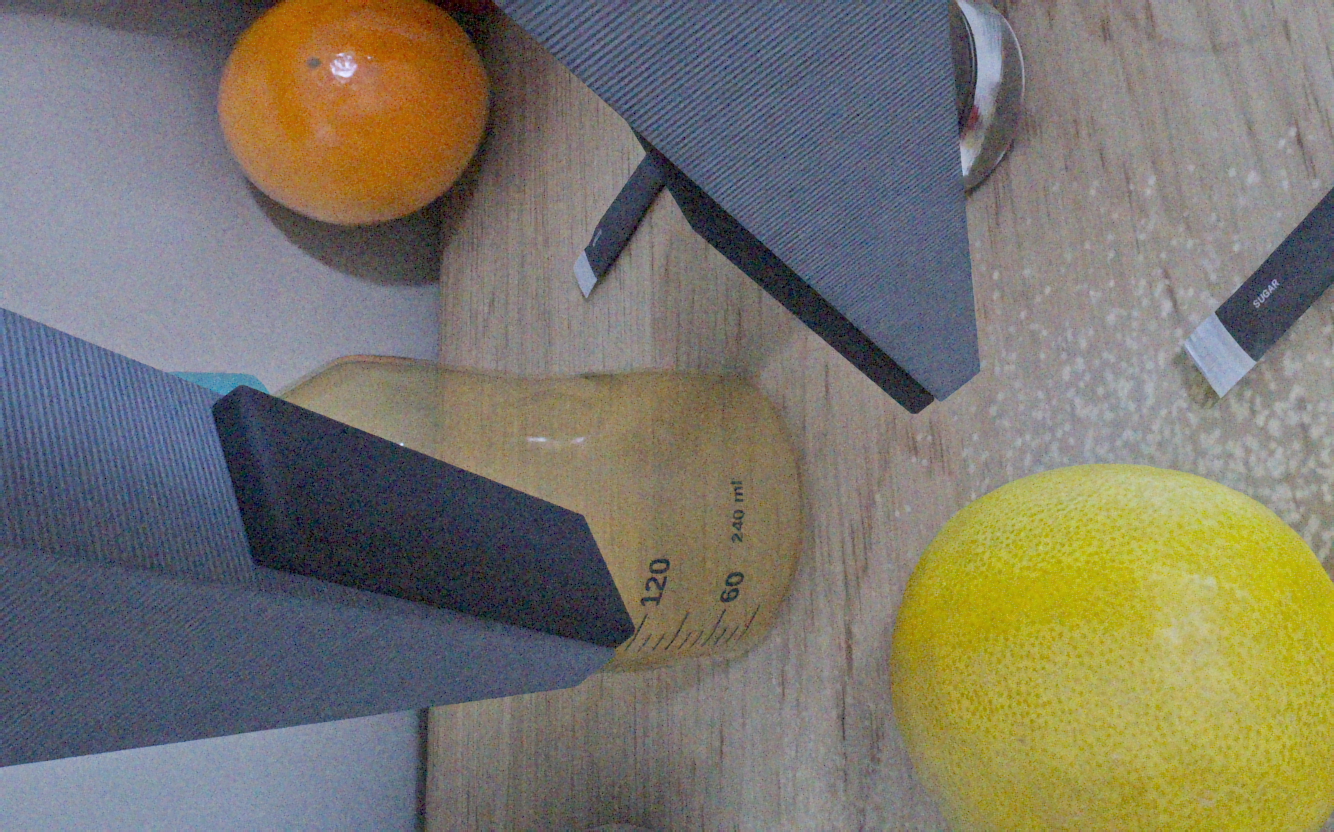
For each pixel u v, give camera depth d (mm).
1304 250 208
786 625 289
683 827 301
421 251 457
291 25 382
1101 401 239
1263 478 214
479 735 372
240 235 415
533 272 397
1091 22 257
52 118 387
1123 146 246
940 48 57
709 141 52
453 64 401
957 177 65
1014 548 182
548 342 384
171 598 53
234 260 411
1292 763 164
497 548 74
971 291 75
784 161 56
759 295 317
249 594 56
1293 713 165
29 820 332
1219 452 220
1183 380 228
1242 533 177
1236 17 234
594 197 380
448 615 69
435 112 392
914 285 71
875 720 265
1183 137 237
